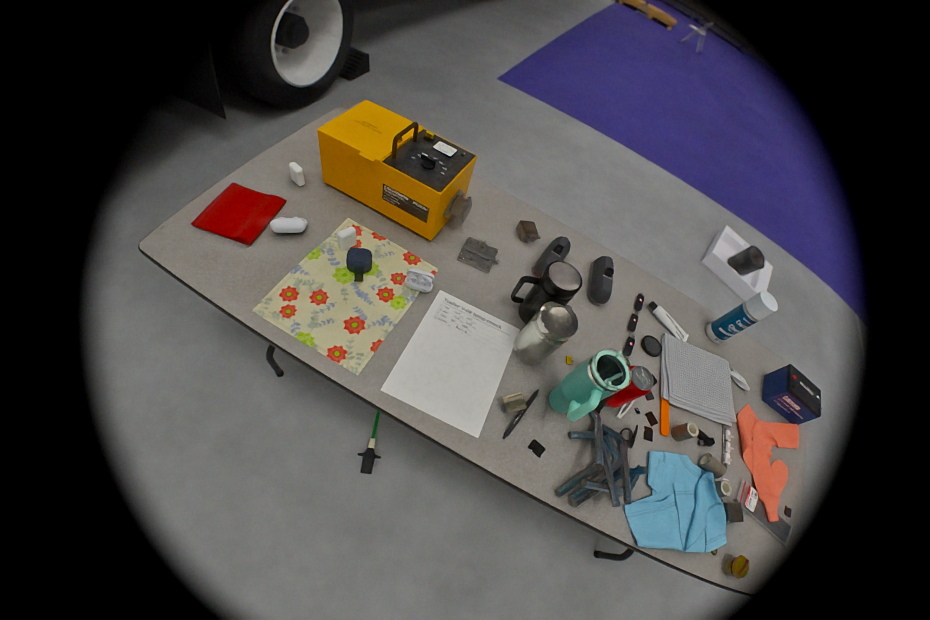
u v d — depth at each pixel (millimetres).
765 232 2948
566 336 659
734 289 2333
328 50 2057
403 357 714
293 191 858
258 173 860
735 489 750
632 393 690
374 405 655
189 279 676
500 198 1036
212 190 799
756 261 2212
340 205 872
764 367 979
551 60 3596
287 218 792
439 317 782
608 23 5337
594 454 713
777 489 775
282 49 1909
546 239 998
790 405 861
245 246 748
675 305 1001
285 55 1960
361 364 685
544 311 672
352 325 721
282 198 828
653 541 636
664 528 662
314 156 938
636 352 875
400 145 796
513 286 881
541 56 3586
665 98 3981
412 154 790
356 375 673
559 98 3118
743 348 993
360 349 700
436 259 862
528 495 645
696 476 738
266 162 885
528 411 725
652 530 654
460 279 850
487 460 655
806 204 3750
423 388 693
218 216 759
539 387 759
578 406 650
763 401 910
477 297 836
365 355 696
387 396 668
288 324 687
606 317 908
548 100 3035
